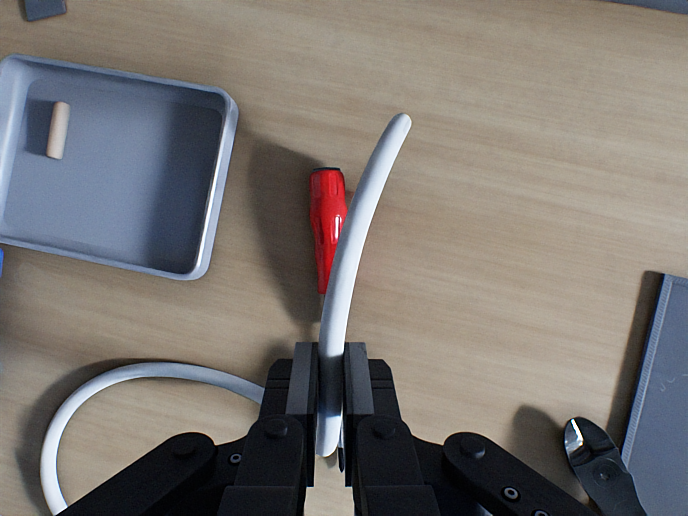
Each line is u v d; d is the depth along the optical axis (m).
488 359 0.247
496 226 0.248
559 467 0.243
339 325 0.137
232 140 0.255
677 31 0.240
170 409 0.263
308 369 0.131
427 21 0.252
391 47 0.254
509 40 0.248
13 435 0.272
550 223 0.245
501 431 0.246
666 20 0.241
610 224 0.242
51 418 0.270
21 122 0.270
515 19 0.248
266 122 0.260
